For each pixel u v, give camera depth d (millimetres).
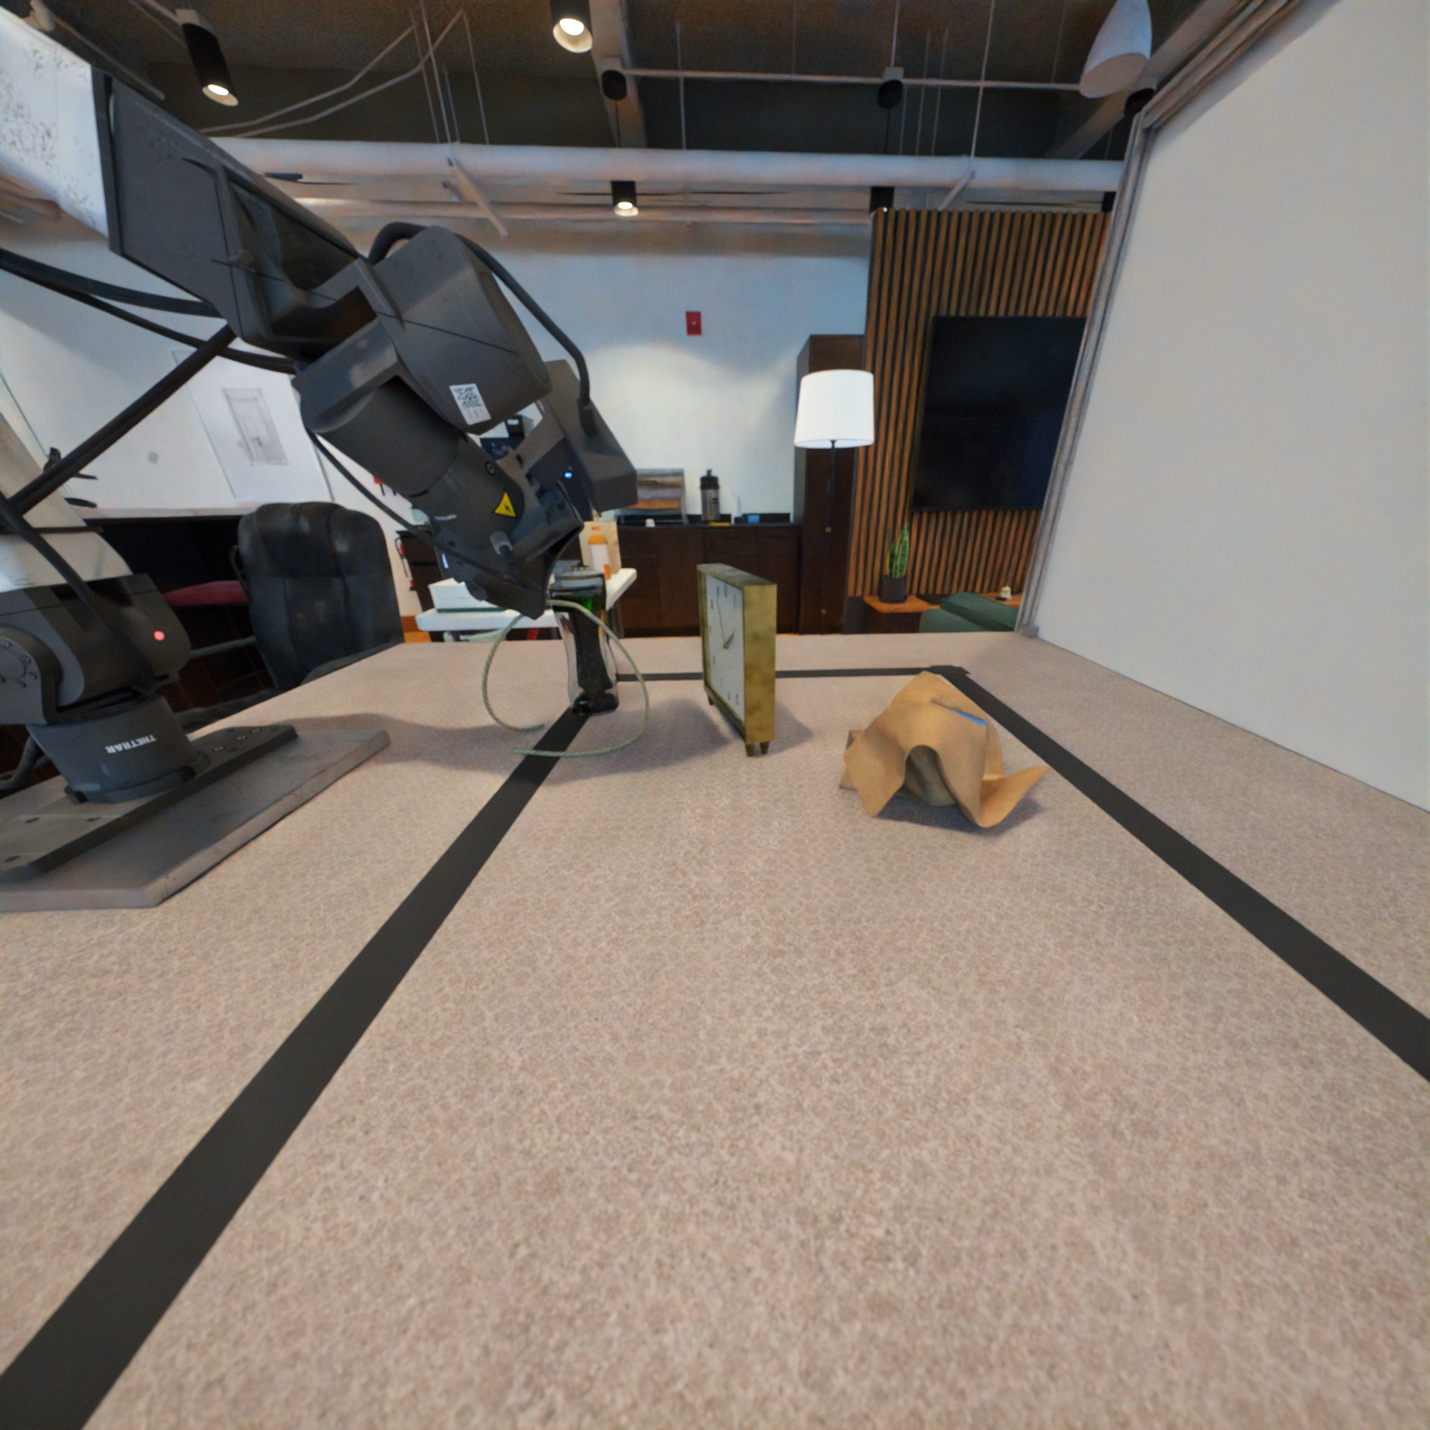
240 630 2601
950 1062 199
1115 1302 139
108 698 329
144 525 2197
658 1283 144
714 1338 134
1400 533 362
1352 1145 172
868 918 268
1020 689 585
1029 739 463
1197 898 278
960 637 807
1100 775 402
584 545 2453
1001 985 230
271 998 229
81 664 293
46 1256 150
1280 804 361
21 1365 131
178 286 237
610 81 2598
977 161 2712
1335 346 398
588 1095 189
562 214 3028
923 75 3168
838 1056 201
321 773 394
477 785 400
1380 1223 153
